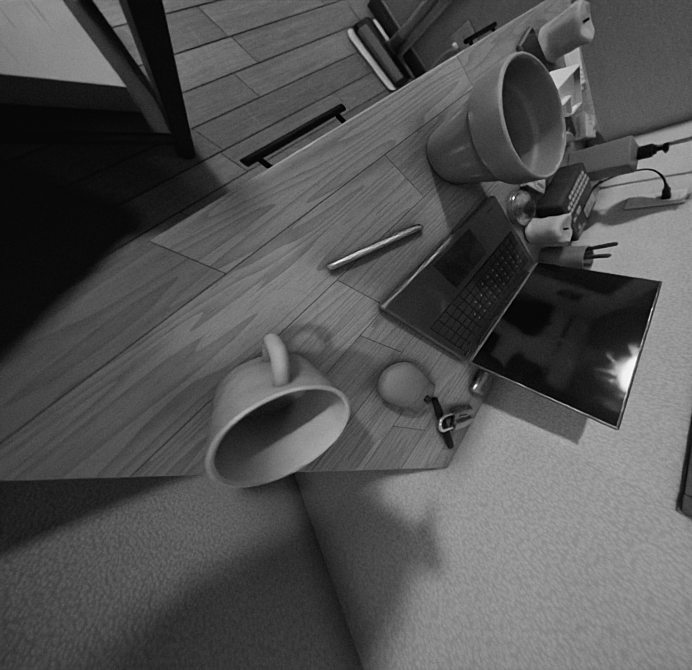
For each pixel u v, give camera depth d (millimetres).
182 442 192
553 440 386
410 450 360
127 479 415
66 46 376
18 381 142
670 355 388
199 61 635
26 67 357
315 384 172
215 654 274
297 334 238
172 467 190
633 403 368
